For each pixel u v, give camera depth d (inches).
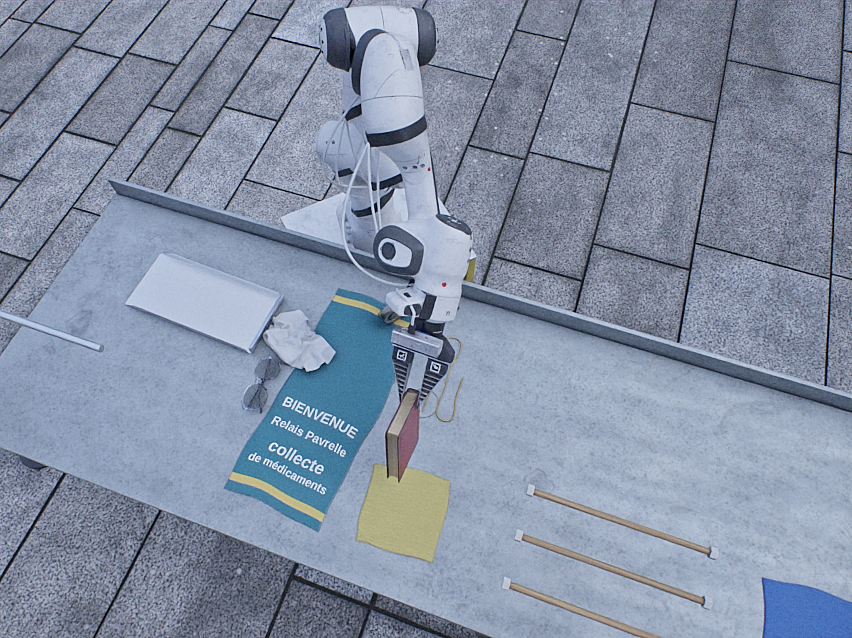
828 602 48.57
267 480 53.40
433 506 52.27
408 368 45.71
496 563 50.18
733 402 56.28
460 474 53.51
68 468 54.08
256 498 52.69
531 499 52.48
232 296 61.84
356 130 54.53
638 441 54.70
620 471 53.50
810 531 51.08
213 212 64.25
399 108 40.40
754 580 49.41
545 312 58.95
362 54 40.86
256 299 61.65
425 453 54.39
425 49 43.79
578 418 55.73
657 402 56.35
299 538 51.21
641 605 48.65
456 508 52.20
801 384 54.70
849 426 55.15
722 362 55.97
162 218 66.43
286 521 51.85
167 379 57.85
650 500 52.35
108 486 53.33
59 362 58.76
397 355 45.71
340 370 58.07
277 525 51.70
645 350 58.77
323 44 42.94
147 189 65.28
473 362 58.35
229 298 61.74
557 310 58.16
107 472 53.89
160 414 56.28
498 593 49.15
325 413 56.14
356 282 62.52
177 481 53.47
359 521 51.76
